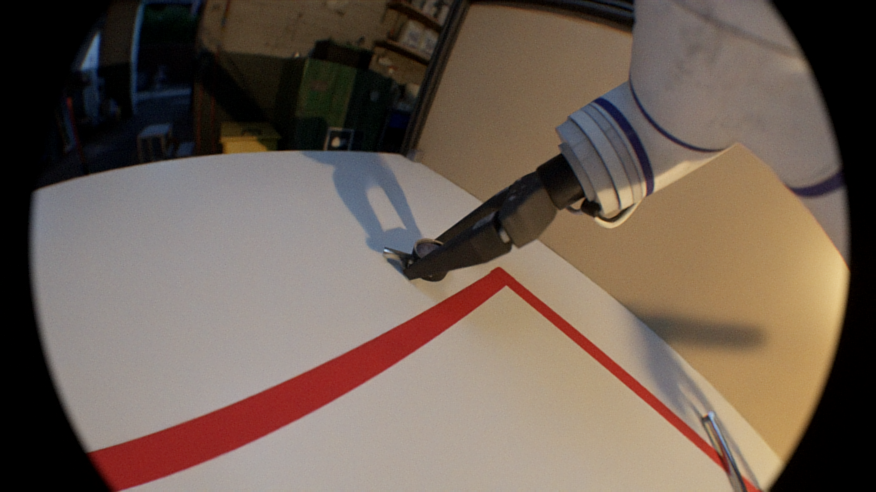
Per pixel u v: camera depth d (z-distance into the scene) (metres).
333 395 0.150
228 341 0.142
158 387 0.081
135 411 0.057
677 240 0.347
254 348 0.150
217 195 0.273
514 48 0.476
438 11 1.693
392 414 0.155
